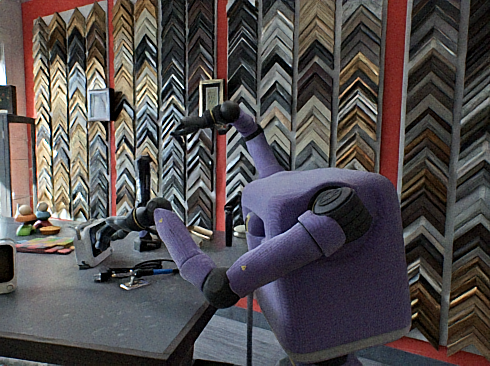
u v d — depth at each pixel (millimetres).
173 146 2803
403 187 2014
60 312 827
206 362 1538
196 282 825
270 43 2344
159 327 763
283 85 2325
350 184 878
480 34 1796
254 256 795
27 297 909
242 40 2444
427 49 1926
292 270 806
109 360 672
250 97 2450
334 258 881
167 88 2789
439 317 1960
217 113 1218
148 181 1335
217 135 2638
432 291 1971
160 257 1260
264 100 2398
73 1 3326
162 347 686
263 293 1053
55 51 3450
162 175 2881
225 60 2564
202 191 2690
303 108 2265
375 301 898
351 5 2081
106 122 3177
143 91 2922
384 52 2032
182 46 2698
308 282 861
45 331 741
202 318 830
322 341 882
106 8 3104
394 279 905
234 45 2483
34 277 1049
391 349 2121
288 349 906
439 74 1892
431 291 1971
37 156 3693
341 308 882
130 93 2996
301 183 910
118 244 1424
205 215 2695
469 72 1823
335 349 890
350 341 898
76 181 3426
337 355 909
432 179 1937
